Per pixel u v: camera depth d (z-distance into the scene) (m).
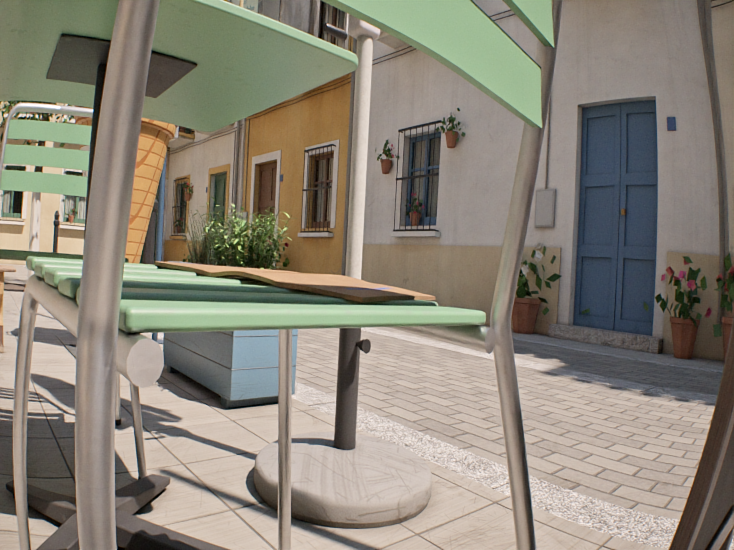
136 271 0.536
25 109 1.426
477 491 1.394
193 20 0.749
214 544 0.947
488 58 0.427
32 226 6.245
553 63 0.514
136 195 2.709
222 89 1.055
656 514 1.237
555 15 0.506
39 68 0.906
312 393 2.333
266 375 2.038
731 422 0.314
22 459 0.538
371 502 1.140
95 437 0.248
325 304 0.439
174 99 1.143
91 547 0.238
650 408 2.544
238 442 1.616
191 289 0.445
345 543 1.070
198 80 1.010
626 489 1.446
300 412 2.010
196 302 0.350
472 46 0.406
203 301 0.363
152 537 0.915
